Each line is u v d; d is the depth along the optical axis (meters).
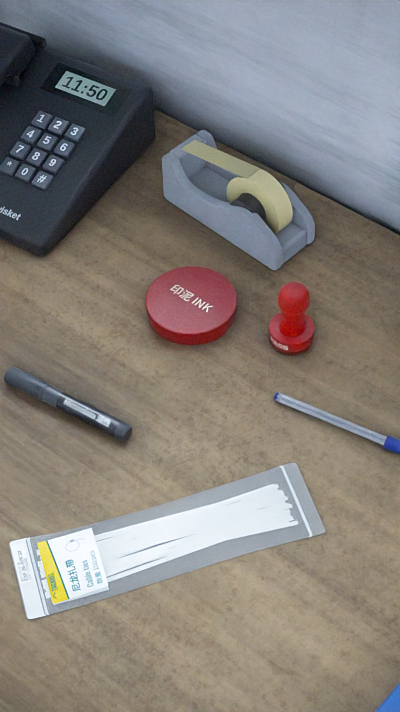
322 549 0.916
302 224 1.105
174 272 1.081
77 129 1.149
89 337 1.056
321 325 1.060
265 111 1.169
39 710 0.836
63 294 1.089
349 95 1.079
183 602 0.889
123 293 1.089
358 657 0.858
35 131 1.157
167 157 1.123
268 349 1.044
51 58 1.197
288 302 0.997
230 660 0.859
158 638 0.871
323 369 1.028
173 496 0.949
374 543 0.918
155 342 1.051
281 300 1.002
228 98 1.193
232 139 1.230
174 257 1.117
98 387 1.020
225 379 1.023
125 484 0.957
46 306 1.080
